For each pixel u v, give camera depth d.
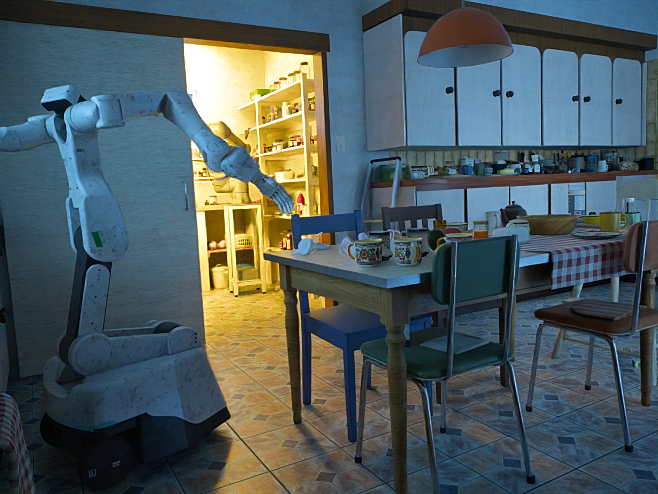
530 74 4.350
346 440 2.119
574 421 2.189
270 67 6.114
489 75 4.124
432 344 1.822
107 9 3.130
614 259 1.991
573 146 4.869
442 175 4.000
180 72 3.377
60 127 1.973
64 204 3.097
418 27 3.777
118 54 3.190
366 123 4.149
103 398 1.789
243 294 5.293
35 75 2.983
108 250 1.954
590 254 1.911
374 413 2.360
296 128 5.629
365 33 4.050
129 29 3.197
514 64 4.251
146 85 3.280
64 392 1.905
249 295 5.226
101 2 3.171
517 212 2.701
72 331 1.956
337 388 2.677
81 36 3.085
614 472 1.799
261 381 2.828
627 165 5.031
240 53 6.115
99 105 1.753
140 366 1.981
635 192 2.955
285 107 5.160
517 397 1.766
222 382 2.841
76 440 1.928
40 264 3.056
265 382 2.810
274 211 5.608
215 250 5.614
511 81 4.246
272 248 5.716
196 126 1.872
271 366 3.063
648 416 2.202
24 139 1.968
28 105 2.976
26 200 3.001
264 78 6.280
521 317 3.891
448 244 1.529
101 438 1.792
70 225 2.015
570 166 5.166
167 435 1.954
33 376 3.088
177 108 1.910
